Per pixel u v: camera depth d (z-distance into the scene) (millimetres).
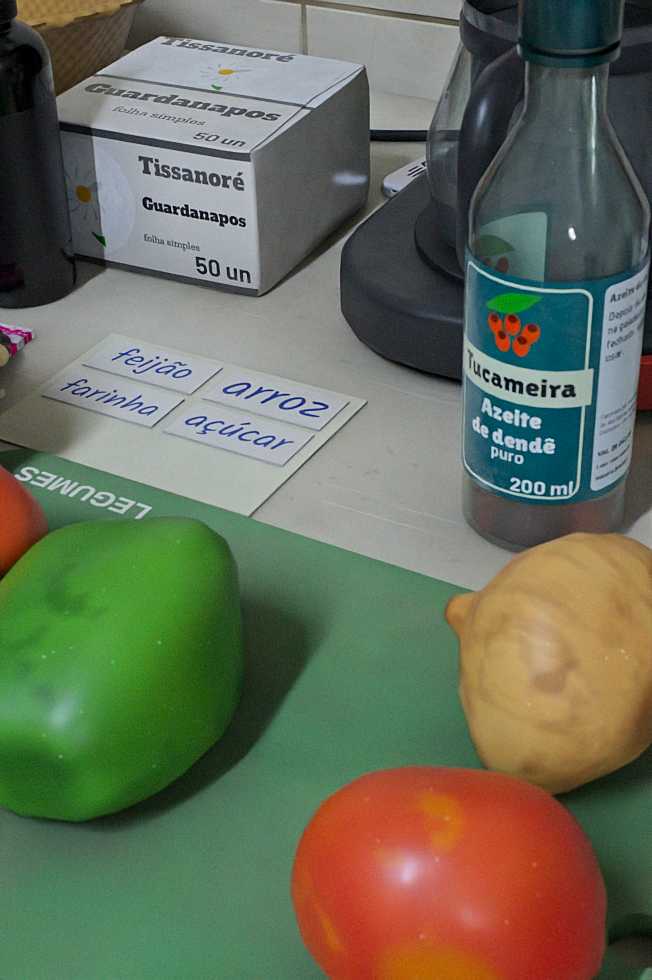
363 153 785
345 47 944
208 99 737
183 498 579
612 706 415
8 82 665
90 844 443
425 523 577
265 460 611
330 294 725
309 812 450
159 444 624
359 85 763
